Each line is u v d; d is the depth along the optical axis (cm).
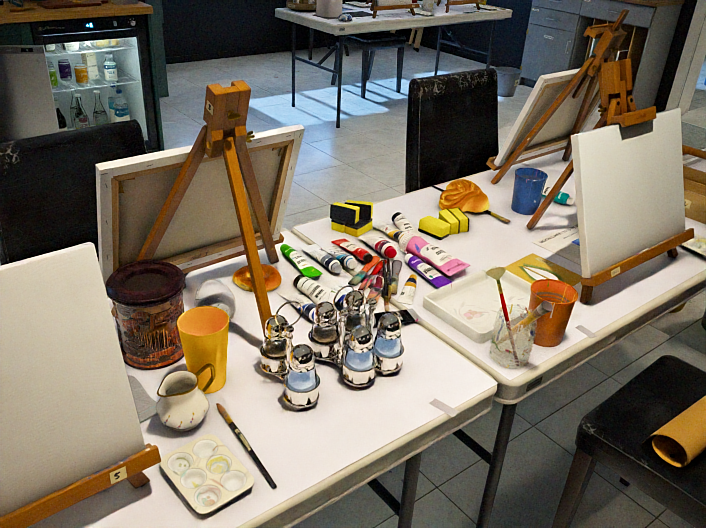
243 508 90.0
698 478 132.5
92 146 159.0
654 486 136.1
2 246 151.6
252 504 90.7
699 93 611.6
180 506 89.8
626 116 135.5
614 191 138.8
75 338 80.1
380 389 112.9
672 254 159.7
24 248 154.3
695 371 163.5
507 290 143.6
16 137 287.1
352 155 423.4
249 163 120.5
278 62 642.5
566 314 122.4
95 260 79.9
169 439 100.6
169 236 126.1
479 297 140.5
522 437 207.2
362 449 100.5
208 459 95.7
